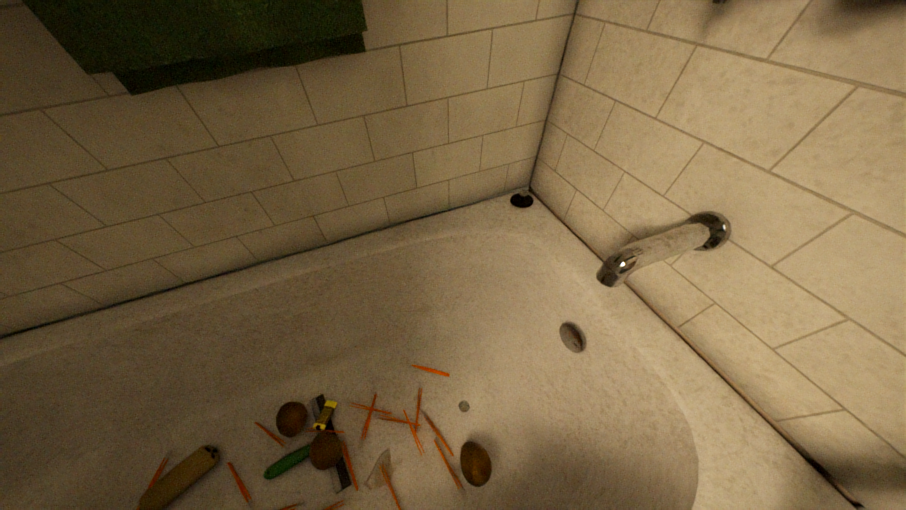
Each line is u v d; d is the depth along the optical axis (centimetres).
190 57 27.4
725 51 28.2
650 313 44.7
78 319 51.4
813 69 23.5
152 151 37.4
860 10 20.8
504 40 41.7
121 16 23.8
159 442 70.1
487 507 58.2
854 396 27.3
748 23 26.1
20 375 49.3
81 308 51.4
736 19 26.8
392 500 60.6
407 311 75.6
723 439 33.8
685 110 32.9
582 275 50.2
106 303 52.4
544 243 55.6
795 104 25.0
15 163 33.7
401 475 63.3
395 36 36.9
